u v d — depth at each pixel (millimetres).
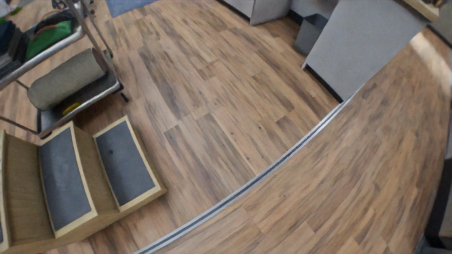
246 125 927
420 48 1815
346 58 788
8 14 1764
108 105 934
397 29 478
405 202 736
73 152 475
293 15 1449
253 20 1319
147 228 661
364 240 650
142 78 1037
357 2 565
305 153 872
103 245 594
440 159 886
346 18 660
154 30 1280
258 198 759
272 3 1247
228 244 657
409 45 1757
